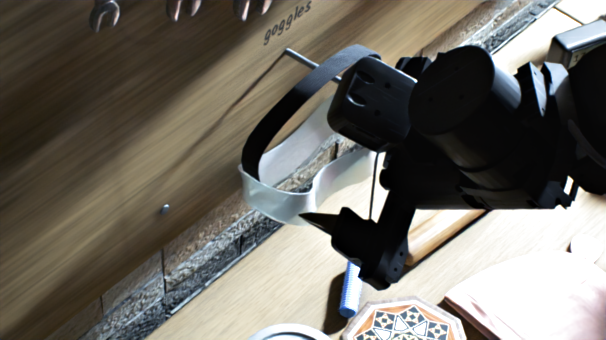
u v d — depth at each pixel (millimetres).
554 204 790
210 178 1139
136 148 1019
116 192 1032
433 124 744
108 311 1215
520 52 1562
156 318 1292
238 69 1072
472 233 1370
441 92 753
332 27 1158
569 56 1456
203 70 1031
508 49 1564
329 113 800
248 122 1136
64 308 1070
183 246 1257
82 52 896
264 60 1097
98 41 903
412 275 1329
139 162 1034
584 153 769
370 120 786
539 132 748
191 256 1283
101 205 1026
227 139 1124
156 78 985
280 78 1136
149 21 937
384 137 787
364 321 1226
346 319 1288
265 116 1081
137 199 1063
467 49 757
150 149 1036
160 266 1243
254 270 1322
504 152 749
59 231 1000
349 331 1218
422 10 1284
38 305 1036
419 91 767
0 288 981
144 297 1249
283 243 1347
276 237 1352
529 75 760
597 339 1269
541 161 768
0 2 804
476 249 1356
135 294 1233
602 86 749
